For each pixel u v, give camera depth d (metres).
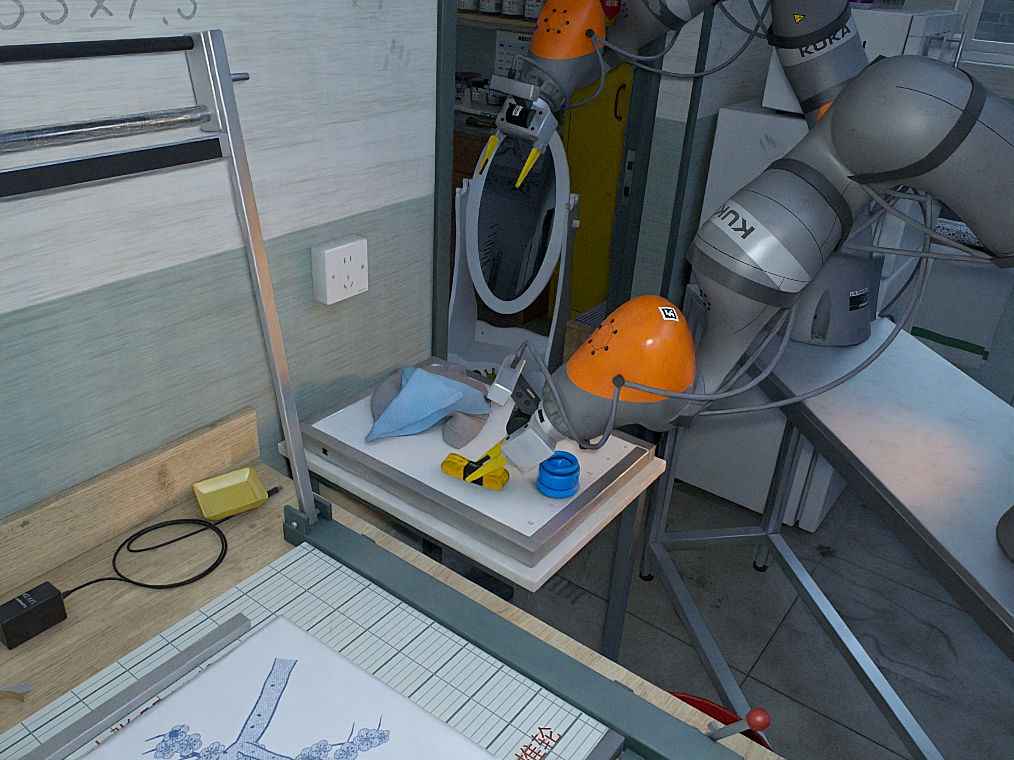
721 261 0.934
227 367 1.173
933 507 1.180
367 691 0.862
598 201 3.456
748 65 2.330
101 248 0.964
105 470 1.066
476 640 0.924
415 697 0.859
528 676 0.889
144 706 0.830
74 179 0.764
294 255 1.206
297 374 1.290
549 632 0.981
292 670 0.881
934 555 1.125
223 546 1.072
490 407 1.342
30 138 0.760
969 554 1.090
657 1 1.433
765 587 2.295
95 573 1.024
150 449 1.112
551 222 2.829
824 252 0.937
